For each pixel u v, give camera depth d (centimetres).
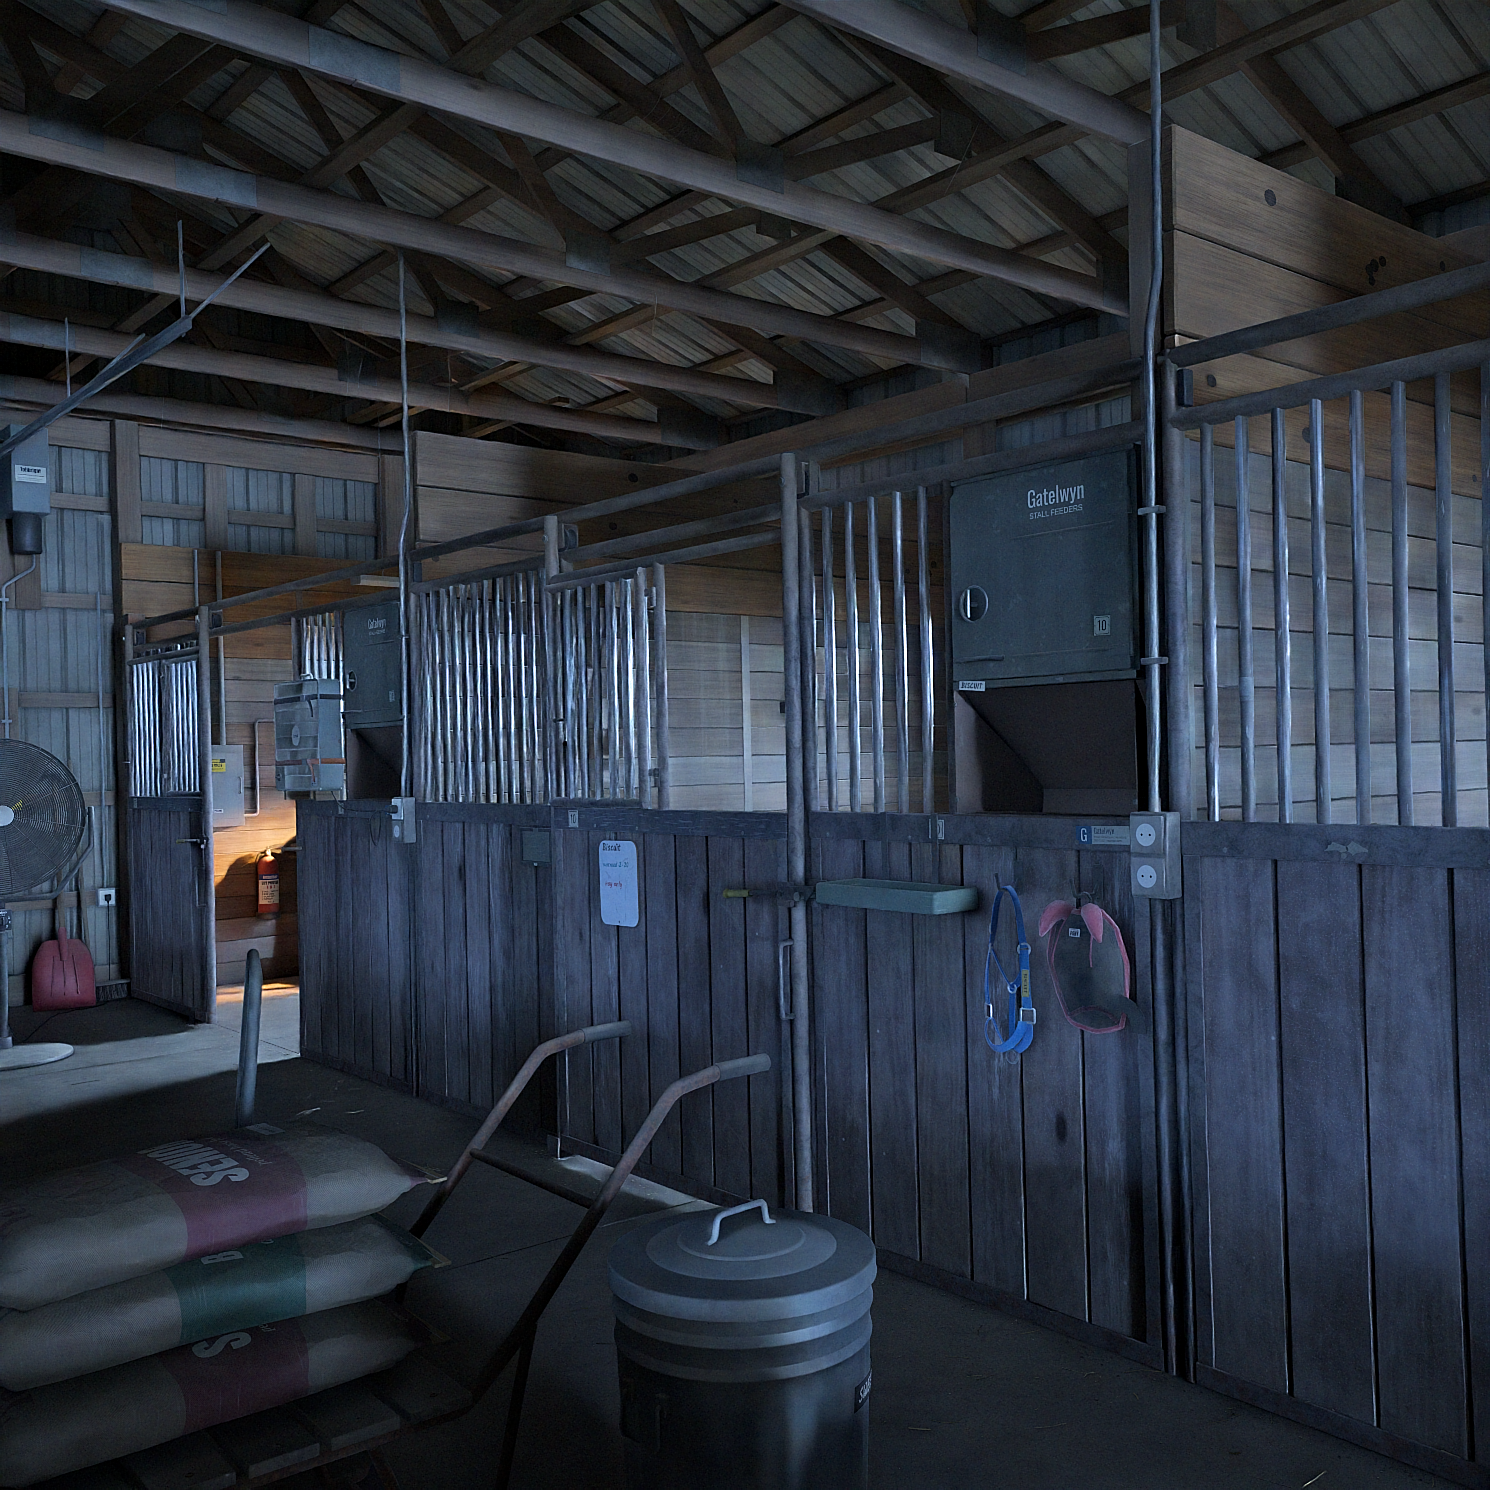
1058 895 345.6
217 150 801.6
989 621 360.1
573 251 656.0
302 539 979.8
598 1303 372.9
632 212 797.7
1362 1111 289.2
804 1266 224.4
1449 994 275.9
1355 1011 289.9
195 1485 214.9
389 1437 235.5
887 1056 391.1
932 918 377.4
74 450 896.0
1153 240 323.2
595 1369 333.4
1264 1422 302.2
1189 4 543.2
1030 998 345.8
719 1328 215.0
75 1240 210.6
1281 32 472.0
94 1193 223.3
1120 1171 333.9
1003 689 363.1
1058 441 343.1
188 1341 224.6
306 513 981.9
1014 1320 356.4
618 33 659.3
